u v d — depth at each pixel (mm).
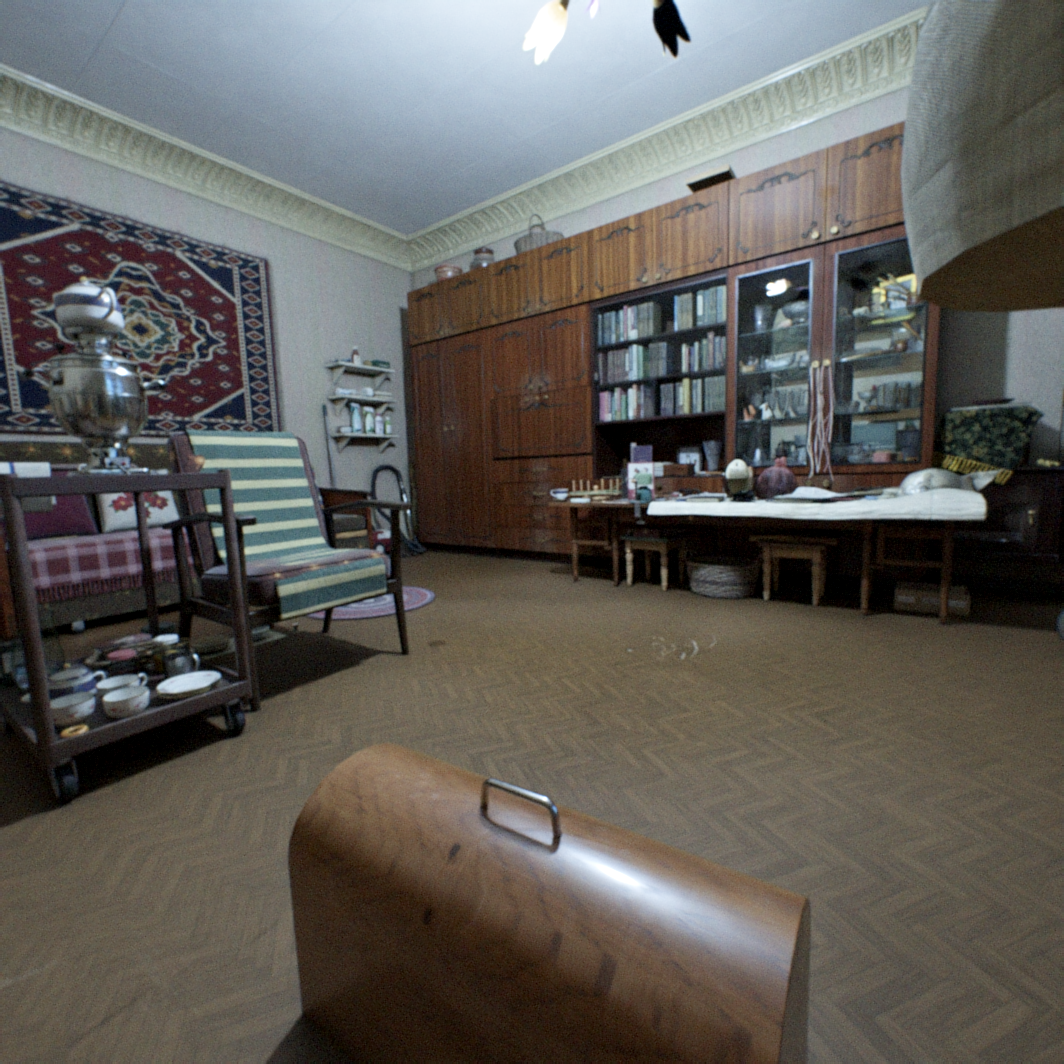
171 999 711
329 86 2833
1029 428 2358
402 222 4384
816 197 2678
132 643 1714
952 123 231
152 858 980
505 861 540
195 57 2609
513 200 4045
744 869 906
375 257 4713
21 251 2901
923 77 253
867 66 2751
